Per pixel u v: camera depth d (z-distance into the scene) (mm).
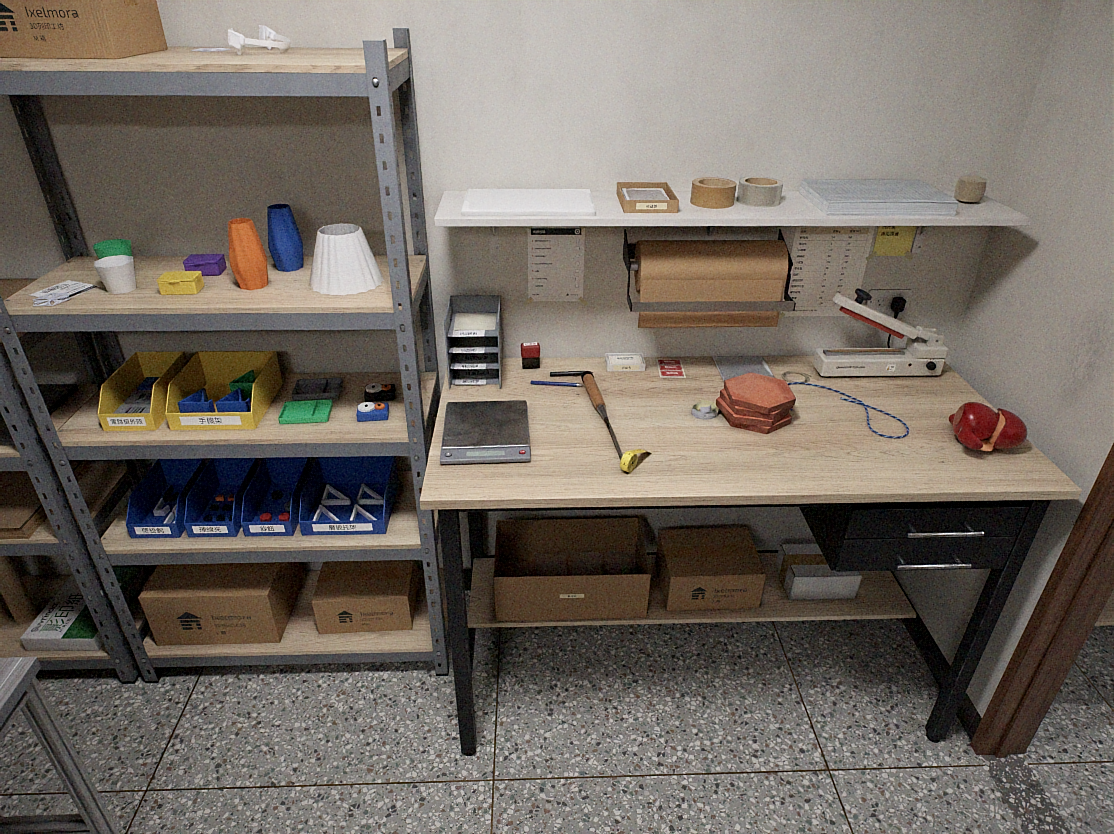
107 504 2068
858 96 1758
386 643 2182
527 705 2143
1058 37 1688
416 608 2303
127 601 2290
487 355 1960
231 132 1745
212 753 2002
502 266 1942
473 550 2341
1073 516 1657
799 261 1965
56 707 2121
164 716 2099
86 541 1910
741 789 1929
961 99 1770
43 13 1356
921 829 1843
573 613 2126
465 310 1979
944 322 2077
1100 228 1570
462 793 1912
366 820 1848
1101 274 1568
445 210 1685
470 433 1691
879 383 1961
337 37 1651
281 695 2164
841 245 1947
